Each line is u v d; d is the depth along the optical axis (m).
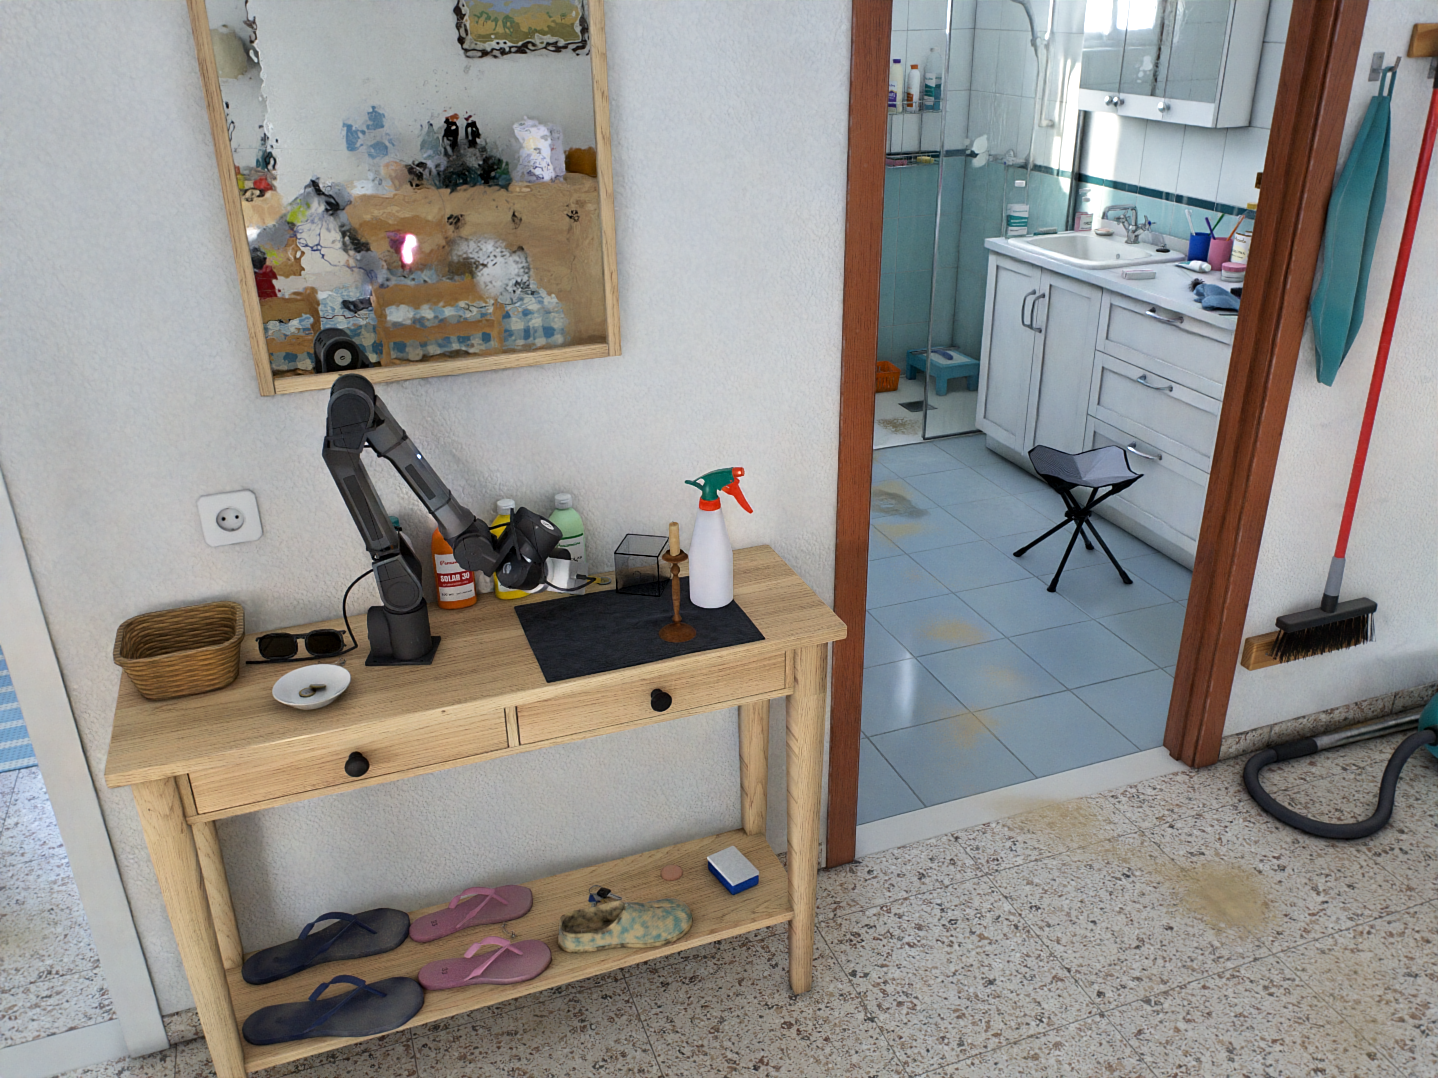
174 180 1.598
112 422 1.691
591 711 1.815
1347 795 2.753
